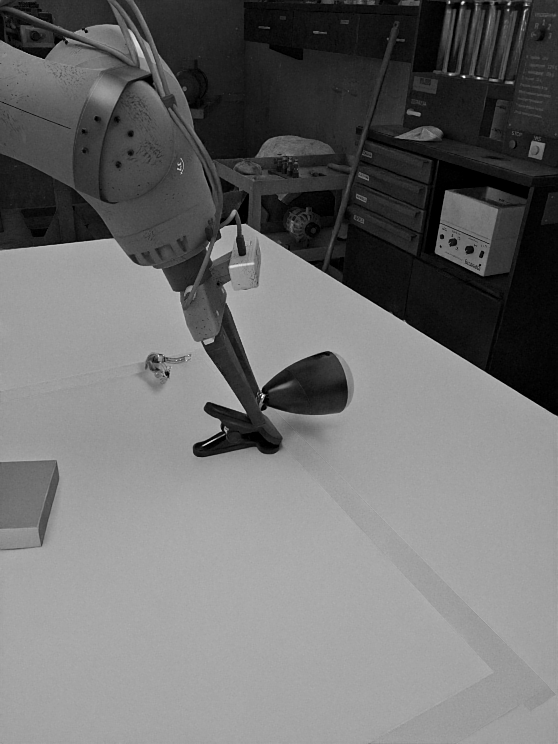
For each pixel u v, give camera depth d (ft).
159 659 1.600
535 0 5.823
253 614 1.733
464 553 1.970
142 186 1.713
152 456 2.322
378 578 1.866
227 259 2.055
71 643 1.629
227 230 4.760
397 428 2.556
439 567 1.915
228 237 4.614
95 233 13.328
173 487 2.177
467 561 1.941
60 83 1.559
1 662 1.573
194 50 14.852
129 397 2.665
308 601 1.780
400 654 1.645
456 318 6.806
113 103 1.560
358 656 1.634
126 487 2.166
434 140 6.986
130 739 1.422
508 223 6.332
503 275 6.667
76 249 4.237
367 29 9.544
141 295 3.613
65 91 1.561
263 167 8.981
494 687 1.575
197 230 1.925
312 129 13.377
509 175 5.798
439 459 2.388
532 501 2.201
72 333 3.157
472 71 7.085
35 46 11.314
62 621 1.685
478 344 6.584
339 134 12.531
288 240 9.252
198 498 2.134
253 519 2.058
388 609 1.769
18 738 1.413
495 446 2.479
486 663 1.633
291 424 2.546
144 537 1.966
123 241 1.935
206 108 12.147
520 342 6.618
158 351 3.034
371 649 1.654
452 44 7.531
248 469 2.282
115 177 1.669
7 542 1.883
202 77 13.073
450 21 7.232
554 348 6.945
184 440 2.418
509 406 2.744
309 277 3.985
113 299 3.545
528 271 6.156
